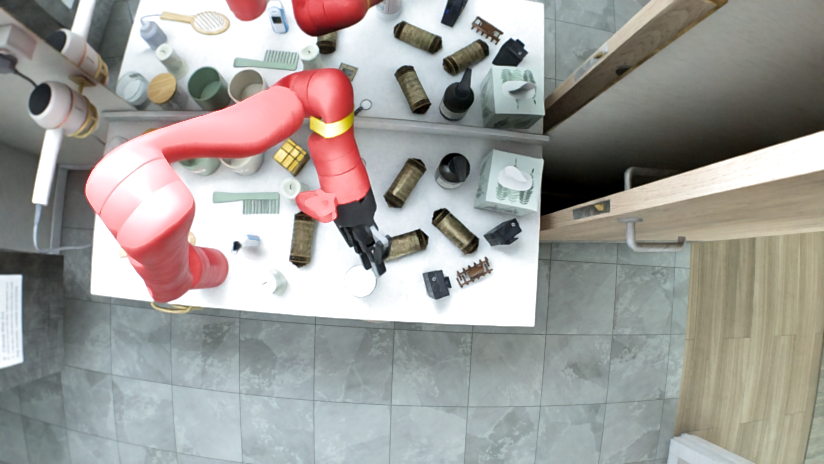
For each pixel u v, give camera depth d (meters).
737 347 2.166
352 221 0.765
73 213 1.661
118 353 1.680
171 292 0.717
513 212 1.146
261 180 1.091
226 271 1.052
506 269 1.182
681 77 0.737
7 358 0.910
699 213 0.863
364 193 0.753
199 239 1.059
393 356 1.885
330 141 0.675
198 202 1.061
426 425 1.895
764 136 0.962
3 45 0.474
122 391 1.674
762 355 2.196
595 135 1.132
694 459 1.873
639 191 0.812
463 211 1.170
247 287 1.076
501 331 1.962
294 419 1.806
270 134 0.553
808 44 0.531
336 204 0.740
